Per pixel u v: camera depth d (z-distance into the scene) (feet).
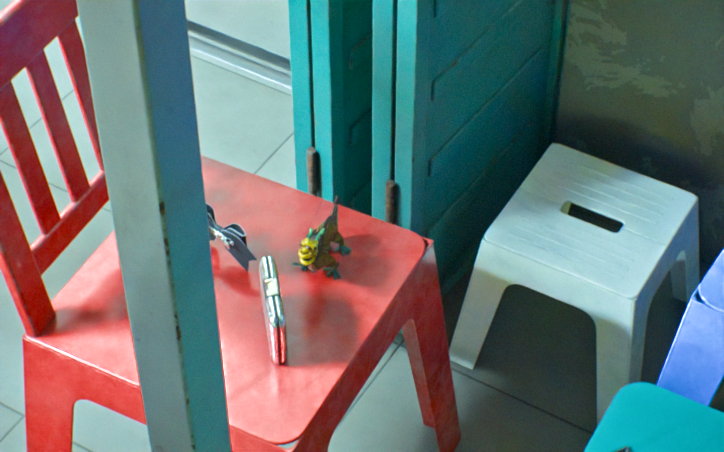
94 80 3.304
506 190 8.046
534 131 7.979
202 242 3.705
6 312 7.864
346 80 6.971
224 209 6.373
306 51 6.726
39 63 5.581
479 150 7.502
